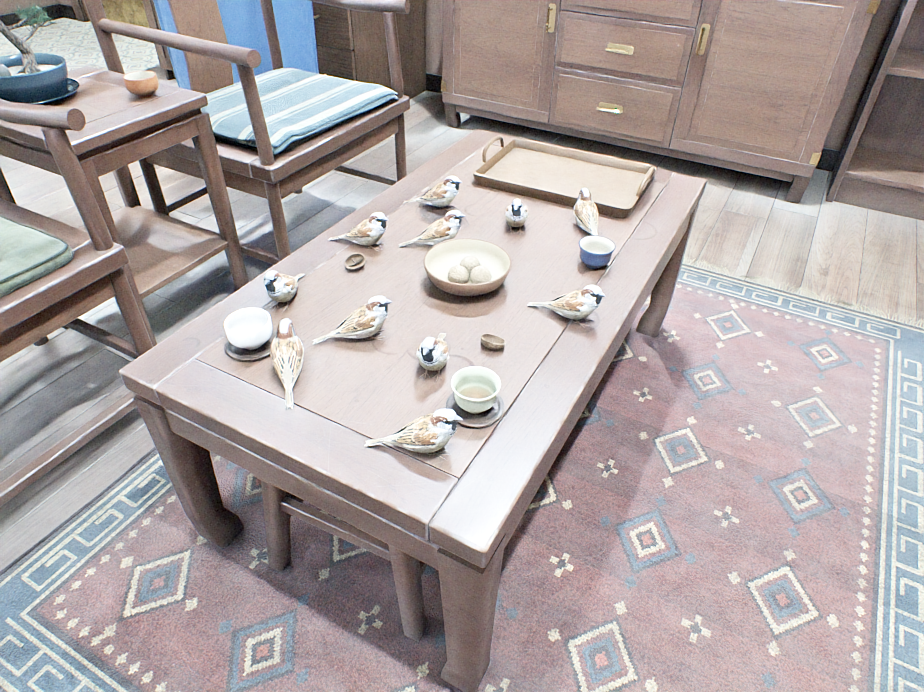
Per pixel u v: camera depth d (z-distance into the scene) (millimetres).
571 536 1202
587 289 975
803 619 1083
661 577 1139
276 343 888
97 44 3772
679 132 2335
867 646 1048
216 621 1064
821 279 1915
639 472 1324
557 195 1324
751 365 1594
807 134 2141
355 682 992
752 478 1316
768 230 2145
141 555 1157
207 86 1814
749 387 1531
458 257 1132
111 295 1236
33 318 1114
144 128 1292
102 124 1246
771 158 2232
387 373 919
